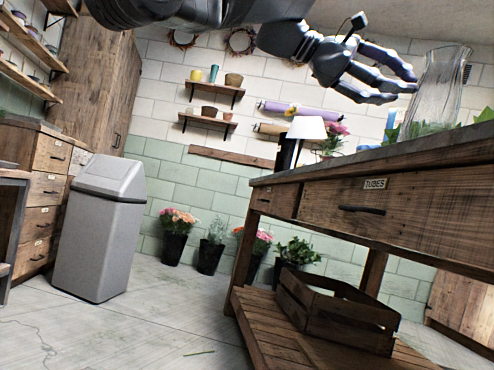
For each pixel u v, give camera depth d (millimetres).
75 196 1833
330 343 1364
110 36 2431
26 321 1424
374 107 2940
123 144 3241
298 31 643
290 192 1203
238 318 1662
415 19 2635
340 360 1156
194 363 1381
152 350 1414
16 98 2127
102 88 2453
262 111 3101
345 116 2981
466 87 2821
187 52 3202
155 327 1652
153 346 1451
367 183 674
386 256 1870
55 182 1862
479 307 2418
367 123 2953
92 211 1782
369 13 2671
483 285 2425
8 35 1907
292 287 1636
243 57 3116
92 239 1775
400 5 2513
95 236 1768
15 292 1700
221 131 3171
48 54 2115
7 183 1332
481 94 2805
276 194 1397
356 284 3007
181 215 2929
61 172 1914
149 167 3297
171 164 3259
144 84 3281
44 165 1681
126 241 1902
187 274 2870
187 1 419
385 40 2911
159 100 3262
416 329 2710
